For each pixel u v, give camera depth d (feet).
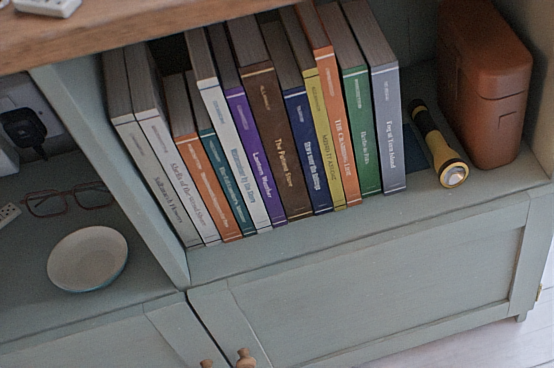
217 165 2.249
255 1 1.535
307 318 2.928
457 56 2.423
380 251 2.622
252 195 2.428
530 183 2.677
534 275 3.226
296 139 2.271
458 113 2.684
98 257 2.593
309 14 2.095
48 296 2.528
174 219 2.421
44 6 1.456
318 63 2.026
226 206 2.434
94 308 2.485
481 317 3.442
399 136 2.412
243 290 2.549
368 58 2.134
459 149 2.802
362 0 2.302
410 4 2.839
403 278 2.899
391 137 2.403
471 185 2.691
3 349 2.425
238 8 1.536
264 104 2.108
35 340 2.437
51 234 2.693
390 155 2.483
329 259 2.556
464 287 3.150
